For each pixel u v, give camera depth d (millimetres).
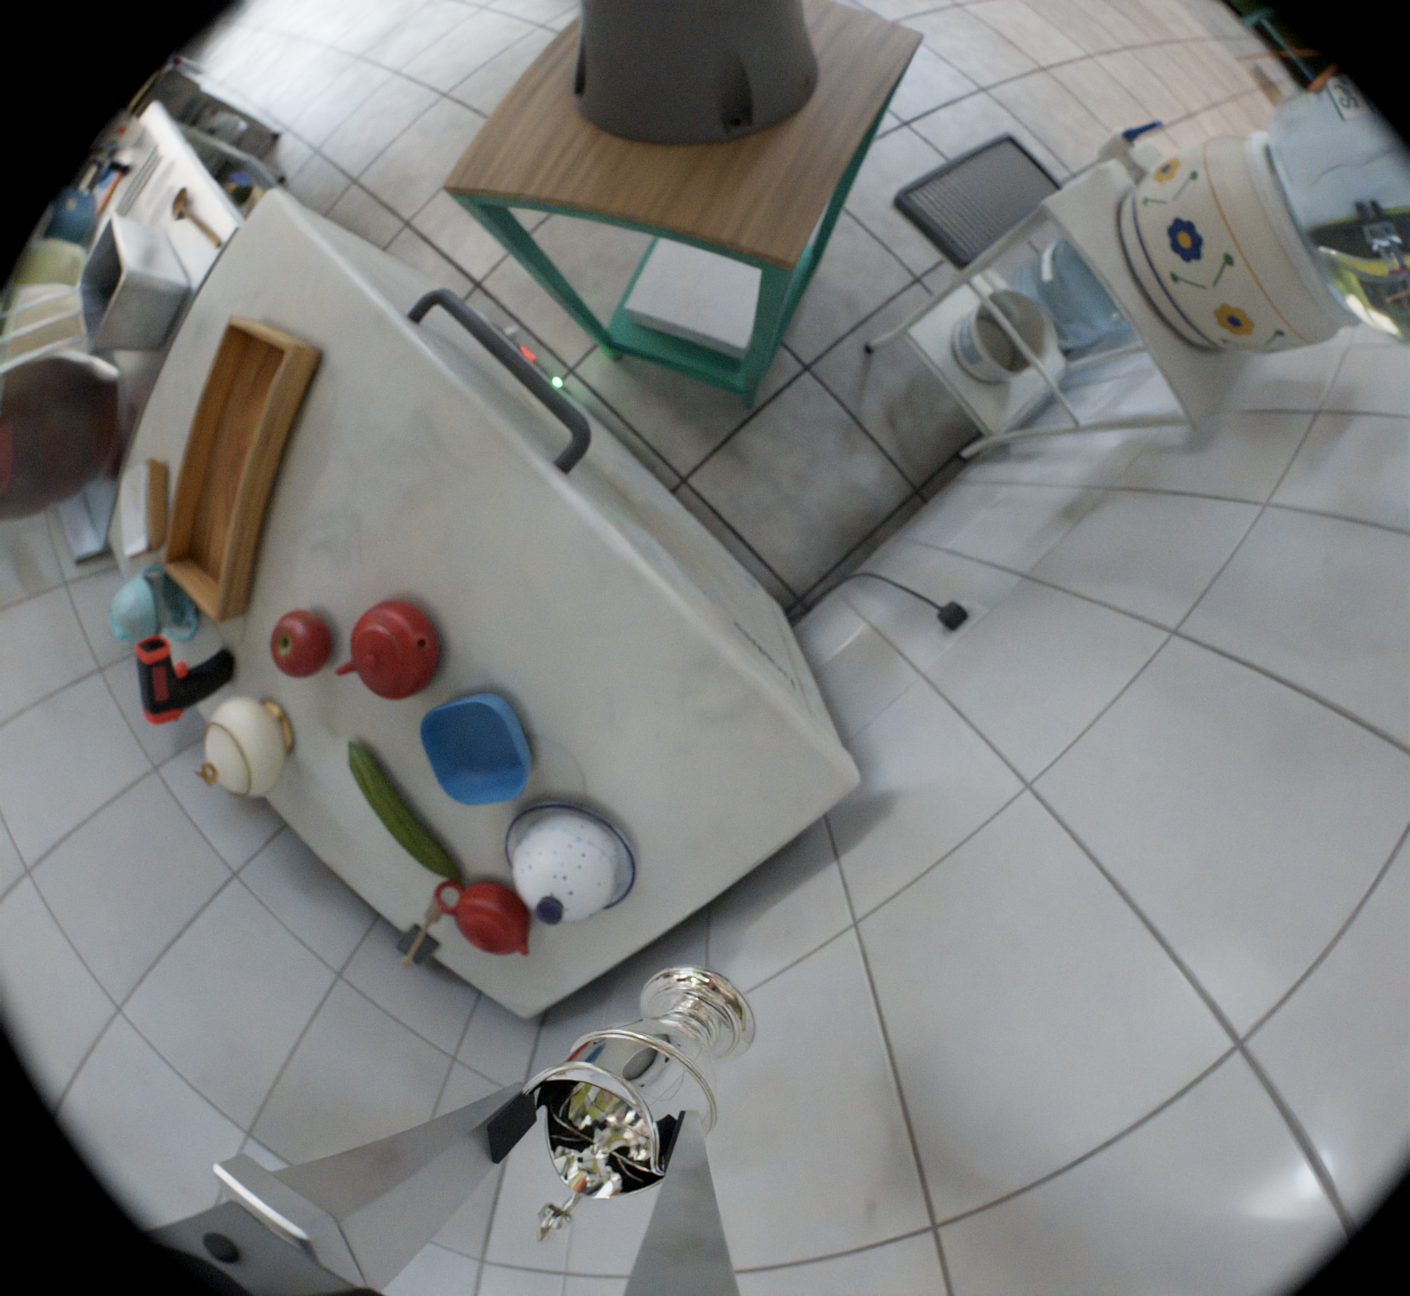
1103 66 725
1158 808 296
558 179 328
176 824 390
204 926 349
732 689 475
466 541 427
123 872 268
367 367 369
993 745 499
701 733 486
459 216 967
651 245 942
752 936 552
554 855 443
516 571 437
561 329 1105
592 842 473
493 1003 672
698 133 309
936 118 913
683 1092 133
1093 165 926
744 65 235
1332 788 177
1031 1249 123
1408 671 147
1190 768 292
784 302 490
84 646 324
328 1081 356
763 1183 271
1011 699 524
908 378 1174
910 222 622
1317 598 252
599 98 270
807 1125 302
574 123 306
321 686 459
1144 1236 86
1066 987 258
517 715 476
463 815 507
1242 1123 99
